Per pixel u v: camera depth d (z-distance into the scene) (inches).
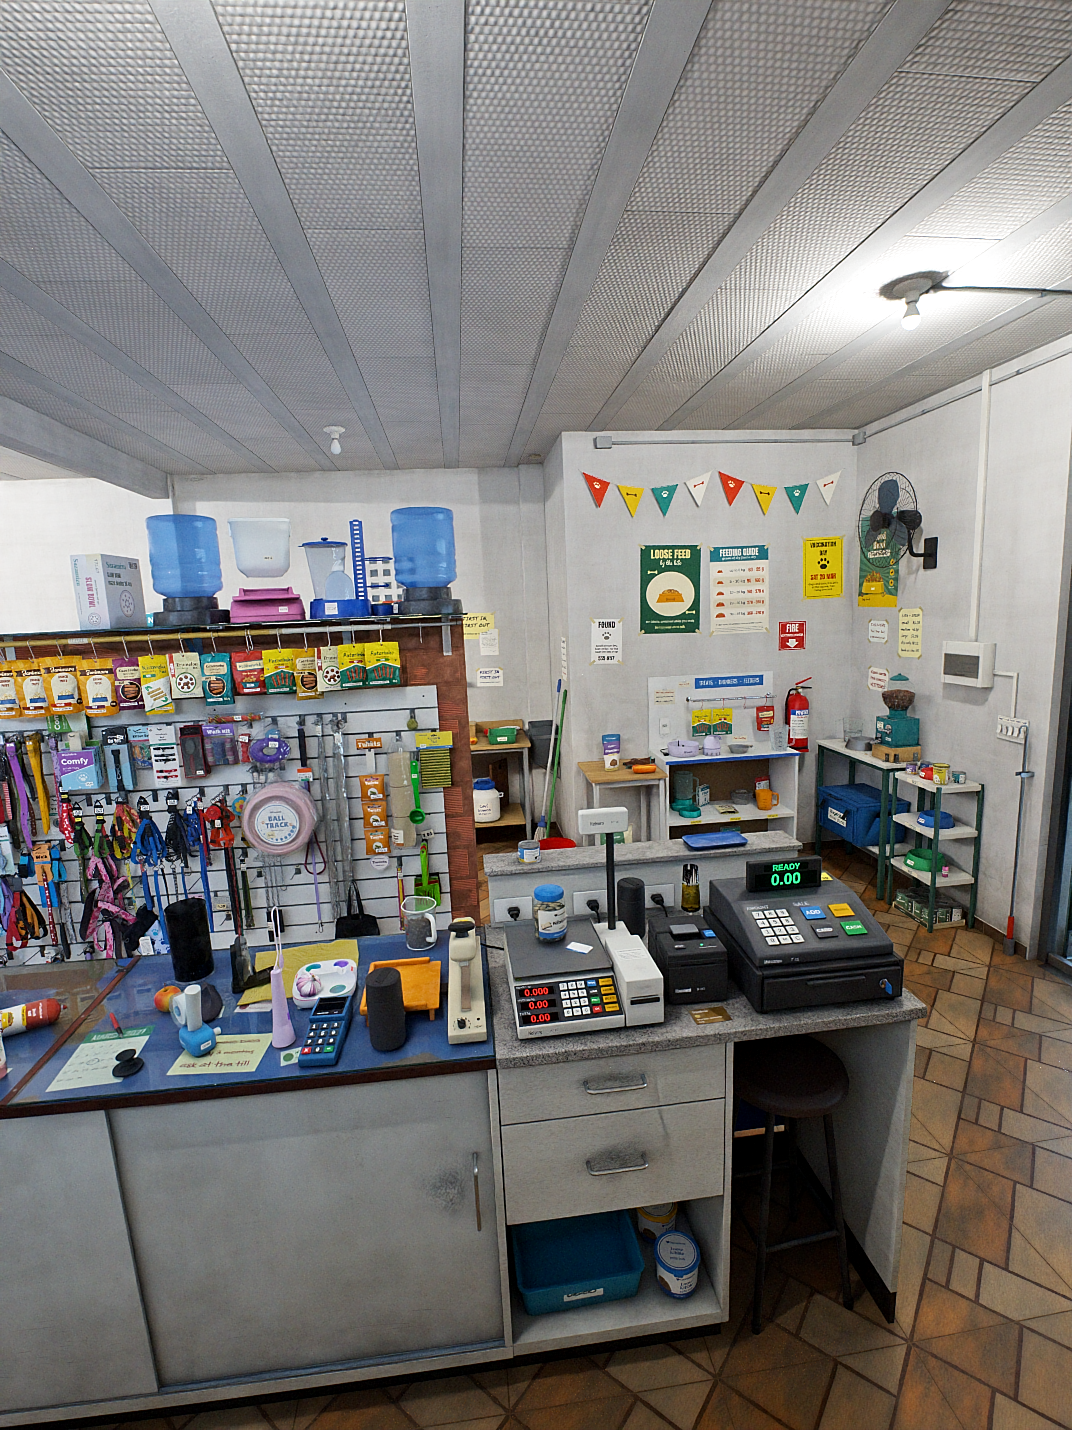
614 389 135.75
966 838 145.49
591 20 48.76
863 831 161.91
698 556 175.97
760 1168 75.02
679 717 181.45
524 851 77.93
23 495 191.99
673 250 82.40
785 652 182.91
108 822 115.90
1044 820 125.95
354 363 115.16
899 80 55.48
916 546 155.96
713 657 180.80
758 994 59.18
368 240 77.28
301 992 62.65
